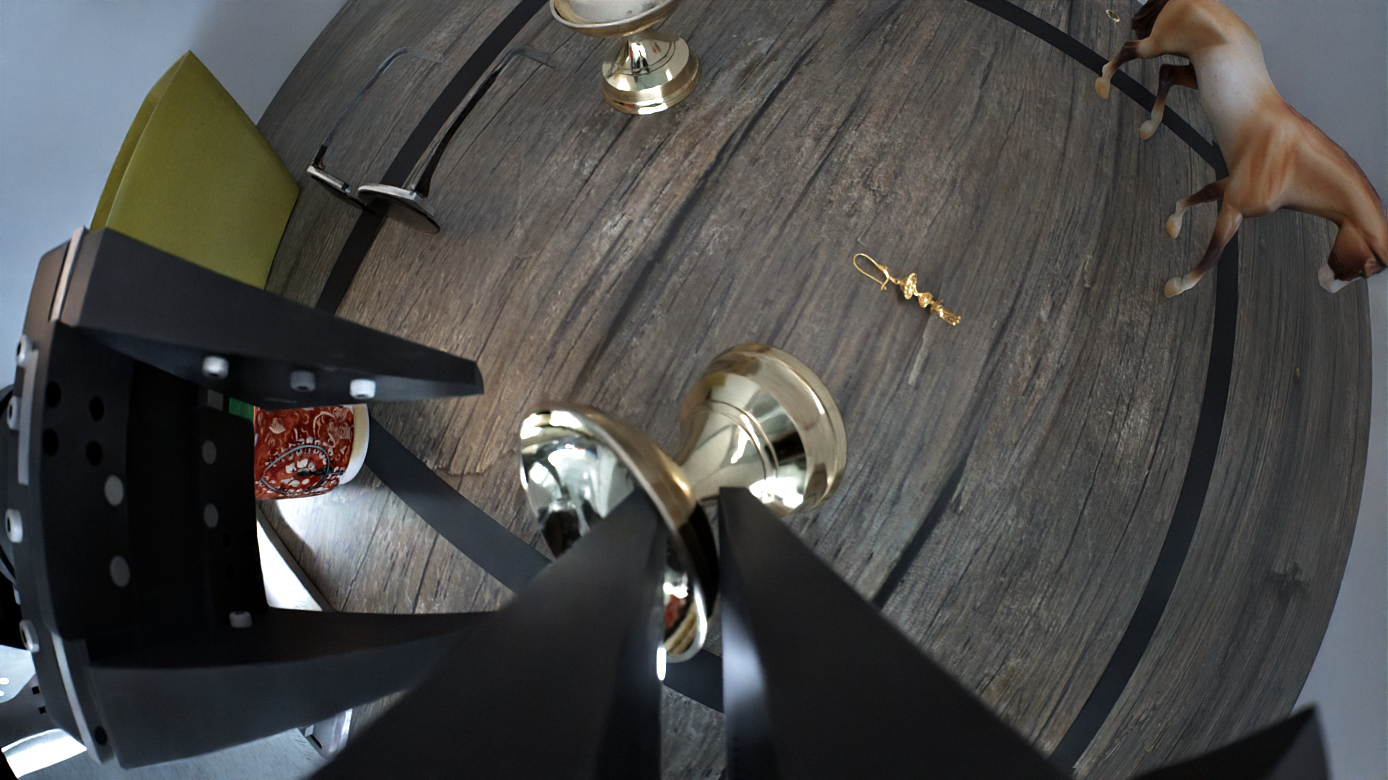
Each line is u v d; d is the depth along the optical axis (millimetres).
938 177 212
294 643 55
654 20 169
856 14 235
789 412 127
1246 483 163
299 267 250
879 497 192
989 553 182
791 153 221
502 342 220
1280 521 151
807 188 217
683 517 82
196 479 56
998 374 195
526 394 215
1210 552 161
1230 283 183
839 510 193
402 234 240
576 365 214
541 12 261
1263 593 145
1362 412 139
